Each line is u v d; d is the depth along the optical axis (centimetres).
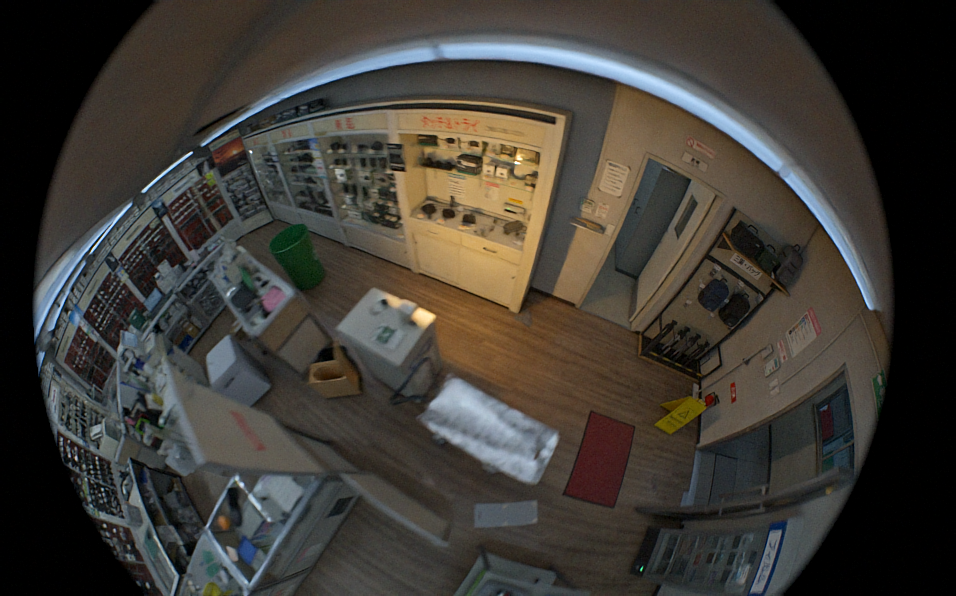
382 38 44.3
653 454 176.5
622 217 189.1
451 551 136.5
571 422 209.4
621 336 269.7
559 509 157.3
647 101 108.6
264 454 73.4
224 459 46.5
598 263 238.0
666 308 219.5
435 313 290.7
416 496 168.3
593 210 201.4
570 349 260.6
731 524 58.2
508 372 245.0
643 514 138.0
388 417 213.4
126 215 128.4
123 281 143.8
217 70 15.9
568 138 165.9
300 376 223.7
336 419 207.5
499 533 147.2
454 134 167.3
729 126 29.2
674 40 13.2
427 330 175.1
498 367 248.6
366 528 144.3
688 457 164.2
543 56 46.5
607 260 358.9
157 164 65.7
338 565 114.6
